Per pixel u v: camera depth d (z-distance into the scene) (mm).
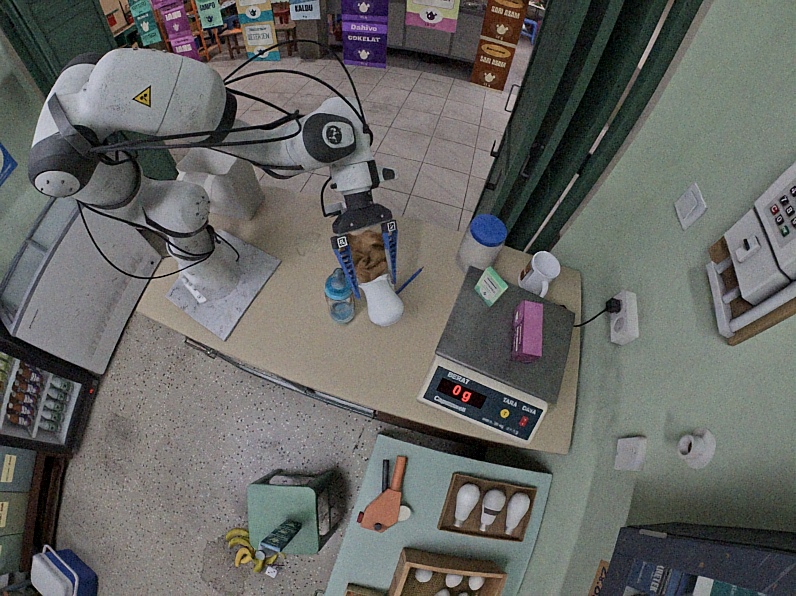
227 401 1535
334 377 748
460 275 885
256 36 448
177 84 245
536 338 626
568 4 443
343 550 644
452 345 682
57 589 556
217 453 1408
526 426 649
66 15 528
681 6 223
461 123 2656
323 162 468
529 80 831
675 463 351
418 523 684
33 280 881
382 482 713
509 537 659
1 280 891
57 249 998
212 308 800
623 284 704
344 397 728
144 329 1676
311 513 960
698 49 257
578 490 606
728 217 339
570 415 718
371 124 2579
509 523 652
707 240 401
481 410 667
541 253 799
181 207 491
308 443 1472
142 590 932
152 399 1494
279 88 2906
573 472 662
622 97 2611
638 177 594
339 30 3210
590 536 476
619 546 270
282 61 3271
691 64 293
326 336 792
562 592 441
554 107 755
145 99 228
